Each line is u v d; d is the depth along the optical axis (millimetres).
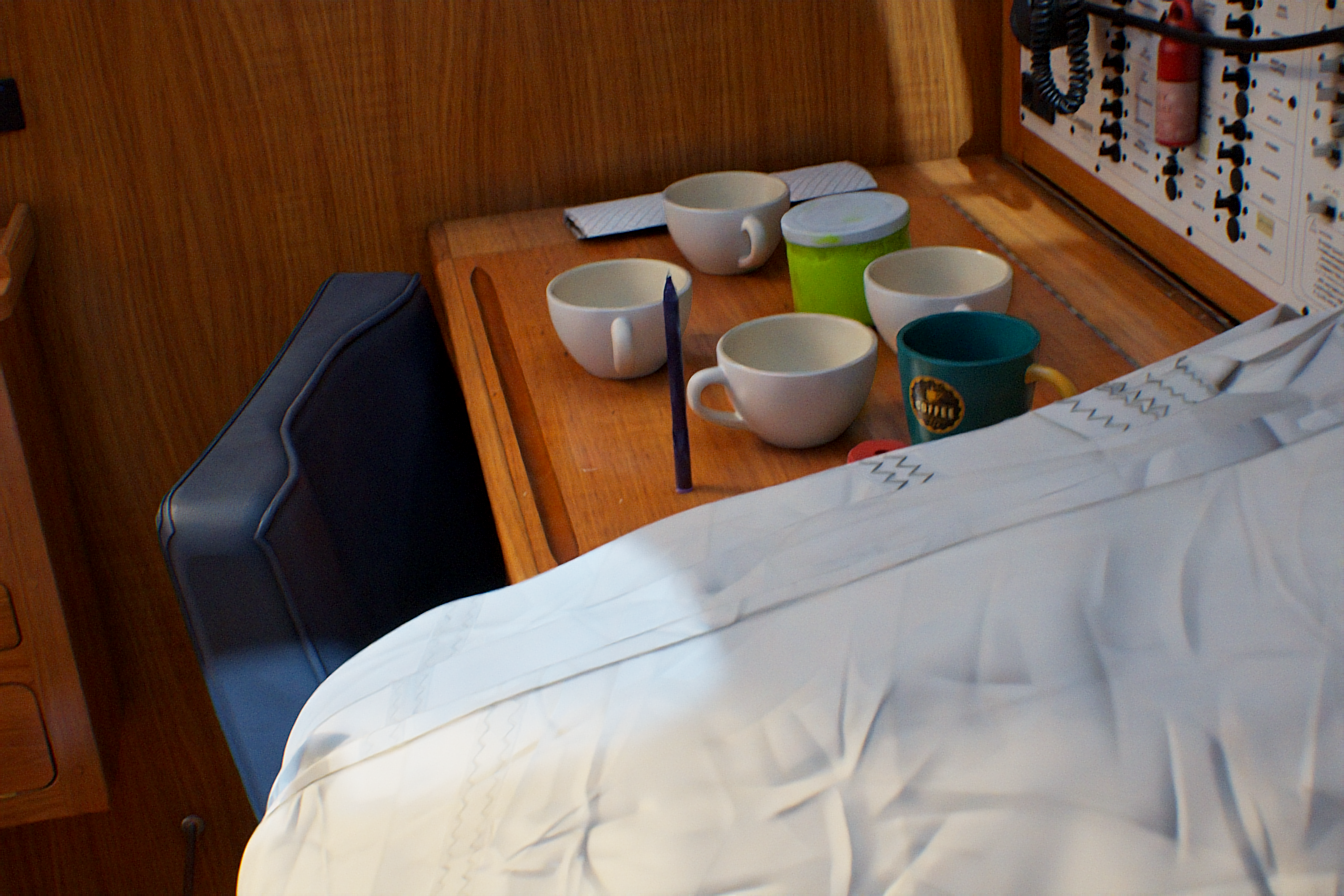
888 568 728
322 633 1168
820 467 1162
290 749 938
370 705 871
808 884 620
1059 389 1075
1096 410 820
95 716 1629
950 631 675
